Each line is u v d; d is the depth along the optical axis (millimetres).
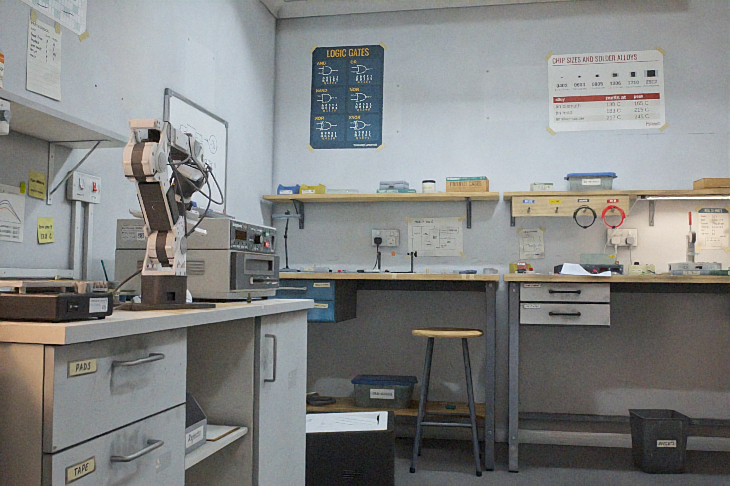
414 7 3782
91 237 2127
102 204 2215
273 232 2362
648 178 3497
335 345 3767
